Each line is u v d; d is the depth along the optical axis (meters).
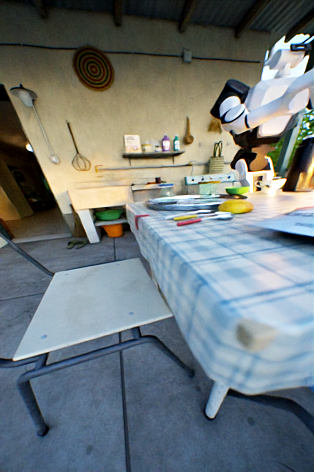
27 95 1.437
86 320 0.394
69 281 0.568
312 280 0.117
